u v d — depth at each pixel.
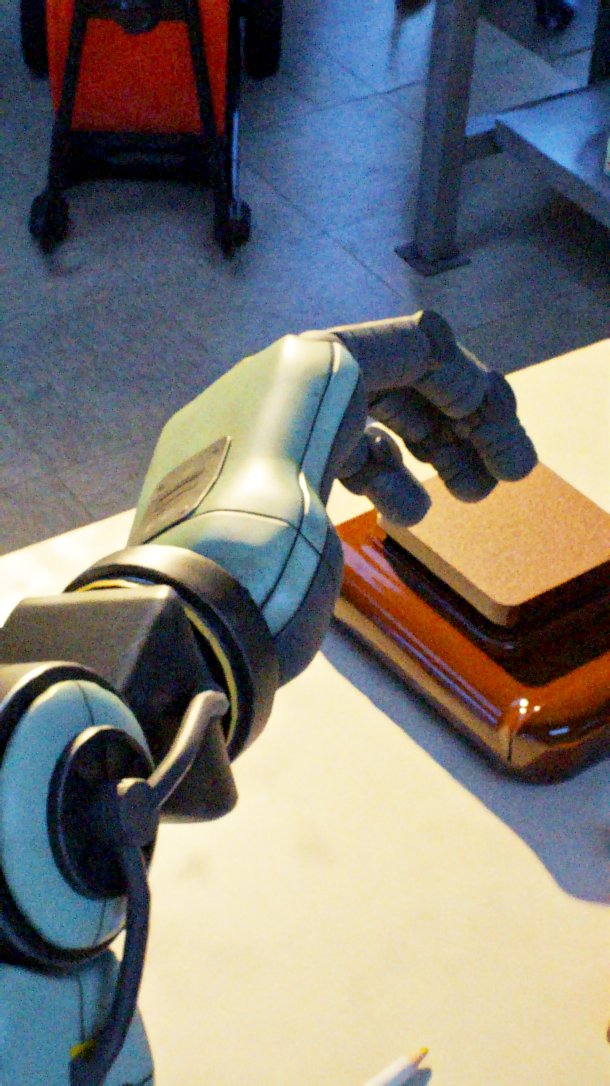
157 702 0.562
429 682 1.045
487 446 0.751
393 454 0.783
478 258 3.267
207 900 0.973
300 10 3.839
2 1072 0.506
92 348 3.051
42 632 0.587
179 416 0.711
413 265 3.237
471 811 1.020
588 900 0.982
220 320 3.116
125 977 0.526
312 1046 0.916
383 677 1.085
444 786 1.031
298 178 3.415
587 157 3.065
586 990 0.944
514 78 3.688
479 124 3.162
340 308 3.152
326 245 3.275
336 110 3.580
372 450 0.775
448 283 3.213
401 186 3.411
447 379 0.736
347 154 3.477
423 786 1.031
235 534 0.615
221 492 0.633
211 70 2.983
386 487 0.779
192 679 0.575
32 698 0.521
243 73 3.660
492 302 3.181
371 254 3.262
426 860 0.996
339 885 0.983
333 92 3.625
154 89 3.017
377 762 1.041
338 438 0.664
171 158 3.444
